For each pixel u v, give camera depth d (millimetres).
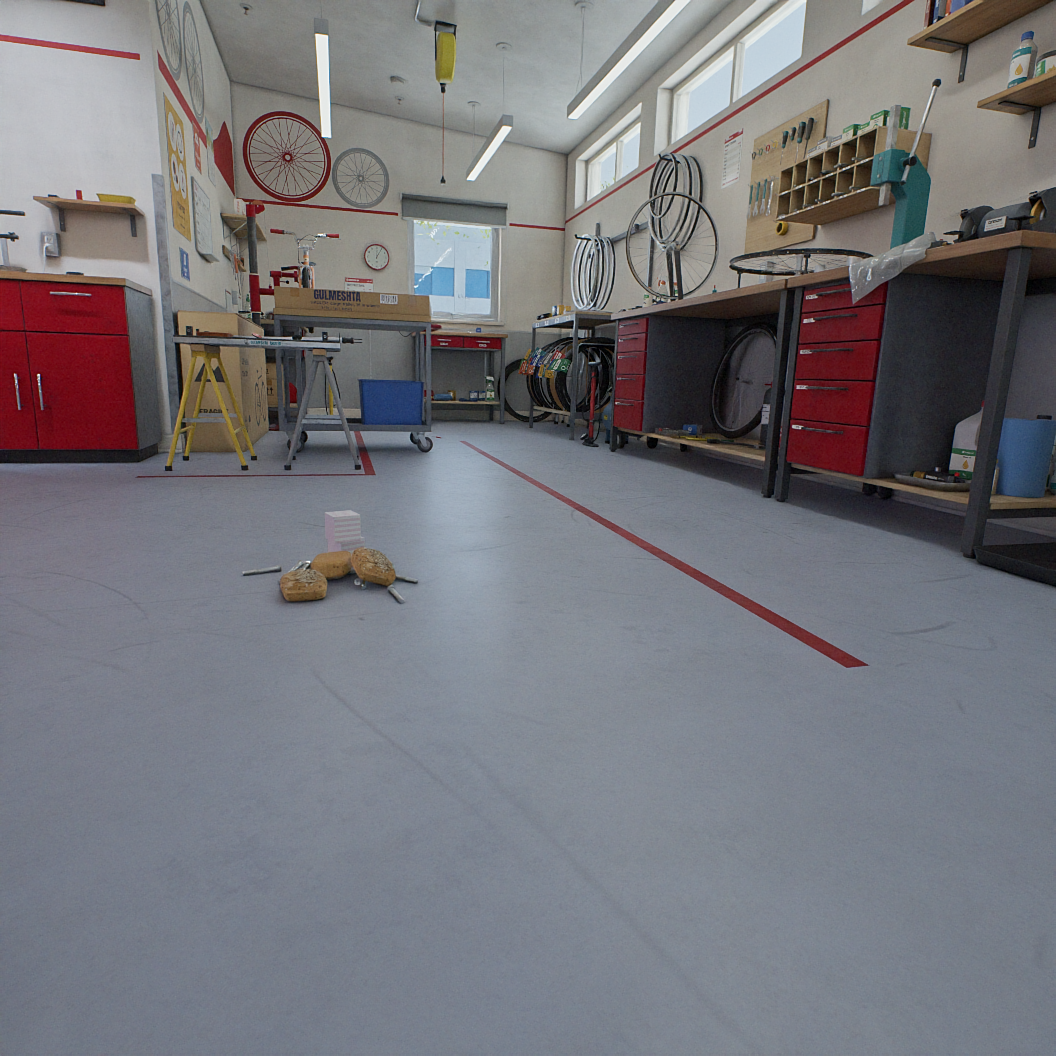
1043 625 1491
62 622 1337
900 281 2344
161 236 3757
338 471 3438
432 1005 551
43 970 572
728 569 1859
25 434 3324
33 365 3275
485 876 695
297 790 827
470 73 5631
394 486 3040
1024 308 2499
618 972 587
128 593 1518
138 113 3617
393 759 900
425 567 1791
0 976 566
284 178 6615
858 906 670
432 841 744
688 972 589
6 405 3279
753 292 3028
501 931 627
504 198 7201
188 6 4542
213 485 2925
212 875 685
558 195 7344
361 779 853
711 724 1017
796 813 812
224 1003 548
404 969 584
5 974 568
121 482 2930
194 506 2477
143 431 3569
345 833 753
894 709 1082
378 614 1434
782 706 1080
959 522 2611
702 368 4299
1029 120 2463
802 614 1514
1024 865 735
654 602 1565
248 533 2099
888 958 610
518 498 2836
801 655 1285
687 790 851
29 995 550
